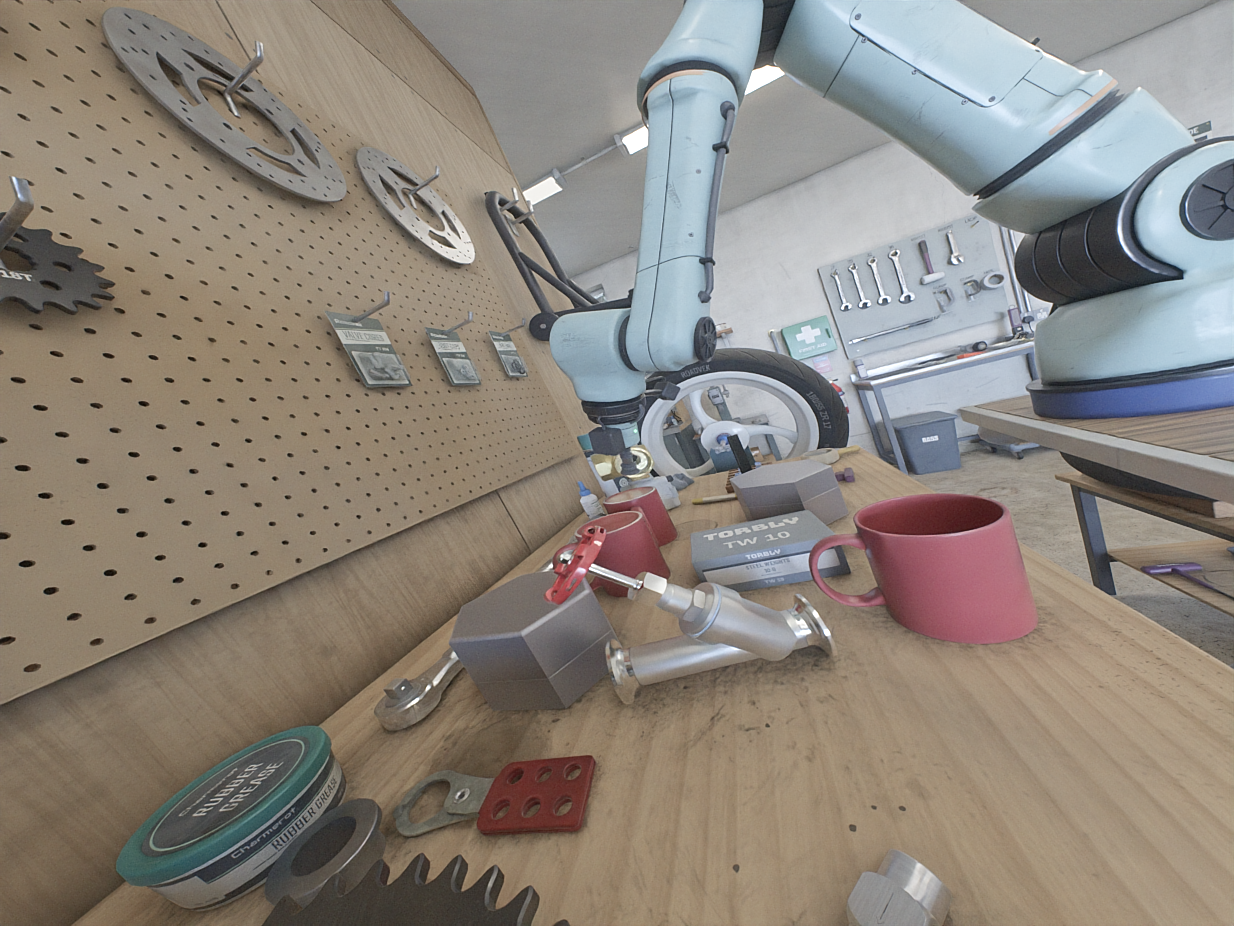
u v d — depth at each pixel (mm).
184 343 358
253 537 353
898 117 330
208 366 368
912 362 2695
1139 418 334
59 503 266
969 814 161
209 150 439
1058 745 177
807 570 363
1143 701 185
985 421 498
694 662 261
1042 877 138
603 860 181
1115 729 177
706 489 811
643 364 363
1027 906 132
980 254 2410
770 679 261
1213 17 1917
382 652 432
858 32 298
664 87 305
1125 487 880
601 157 1800
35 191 308
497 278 975
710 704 254
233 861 206
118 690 272
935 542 229
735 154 2065
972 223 2372
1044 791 162
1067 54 1991
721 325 2827
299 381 438
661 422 1187
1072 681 204
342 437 459
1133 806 150
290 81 604
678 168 318
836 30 300
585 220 2317
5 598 237
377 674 420
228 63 484
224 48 523
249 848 210
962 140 322
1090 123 292
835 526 467
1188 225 291
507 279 1022
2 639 241
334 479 434
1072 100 288
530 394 882
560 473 913
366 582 443
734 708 245
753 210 2666
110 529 282
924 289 2539
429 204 764
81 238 322
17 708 238
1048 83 295
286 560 369
